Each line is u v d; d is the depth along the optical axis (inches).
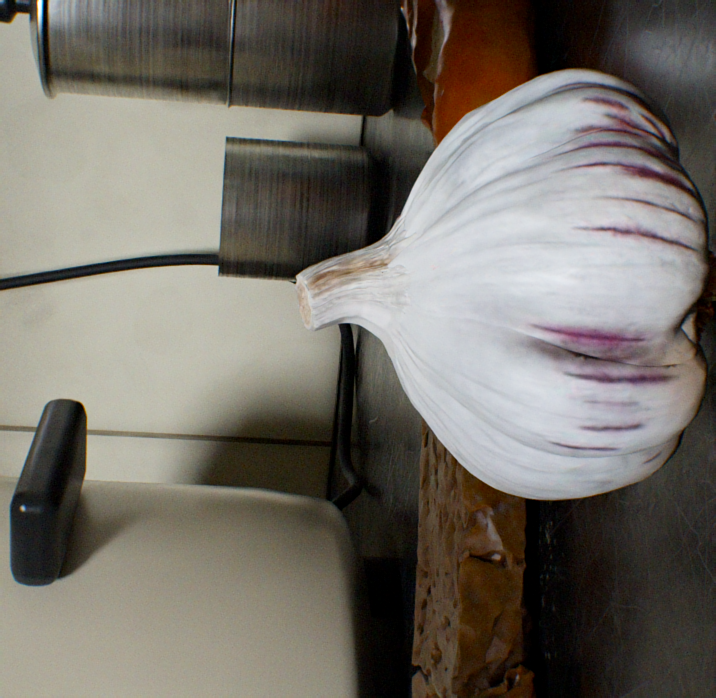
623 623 8.53
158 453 30.13
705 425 7.29
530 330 6.43
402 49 21.43
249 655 16.23
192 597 16.74
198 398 29.69
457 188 6.75
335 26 21.12
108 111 27.10
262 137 27.54
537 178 6.43
